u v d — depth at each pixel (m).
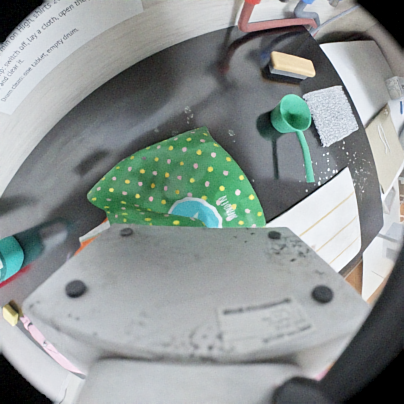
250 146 0.225
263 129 0.223
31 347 0.237
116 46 0.140
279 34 0.197
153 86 0.199
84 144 0.201
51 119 0.176
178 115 0.210
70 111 0.190
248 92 0.213
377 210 0.277
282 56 0.178
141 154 0.173
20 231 0.205
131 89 0.196
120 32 0.121
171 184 0.173
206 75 0.203
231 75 0.206
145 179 0.176
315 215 0.246
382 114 0.278
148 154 0.172
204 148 0.160
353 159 0.247
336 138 0.230
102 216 0.219
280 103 0.180
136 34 0.138
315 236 0.253
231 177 0.154
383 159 0.304
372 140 0.293
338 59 0.259
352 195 0.249
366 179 0.258
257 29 0.181
